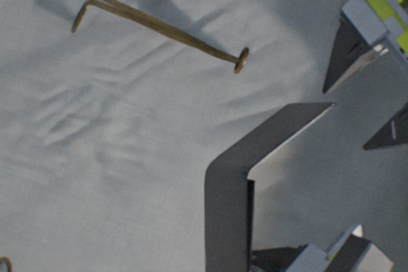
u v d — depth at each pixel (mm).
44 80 915
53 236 889
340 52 700
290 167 909
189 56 924
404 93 926
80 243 889
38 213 892
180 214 898
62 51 920
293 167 909
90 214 894
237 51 927
